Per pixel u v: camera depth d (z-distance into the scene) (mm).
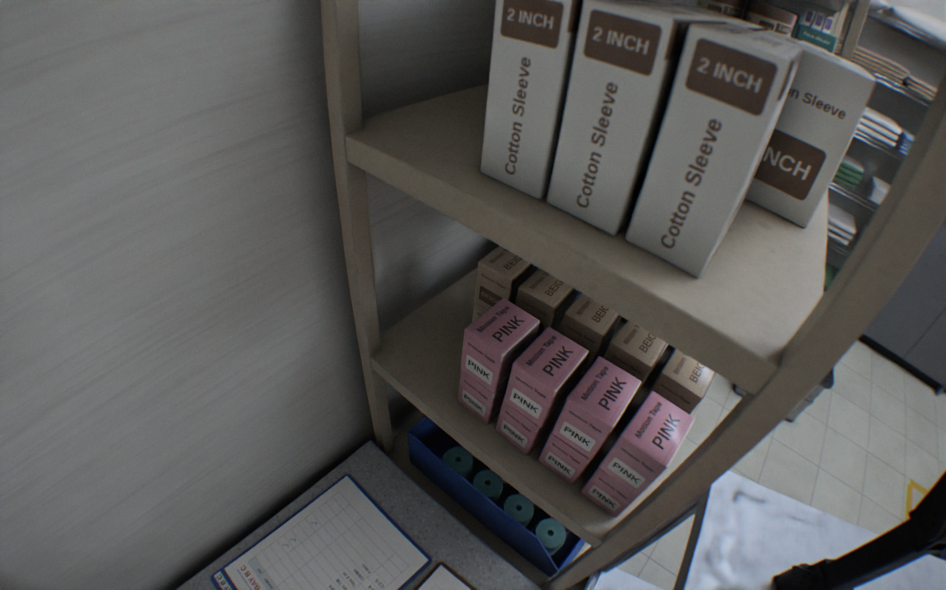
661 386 453
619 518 456
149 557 497
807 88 281
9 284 246
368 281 539
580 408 410
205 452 511
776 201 344
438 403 571
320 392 655
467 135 413
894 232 140
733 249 298
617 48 230
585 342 506
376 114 479
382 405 725
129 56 254
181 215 355
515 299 586
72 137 248
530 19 256
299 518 670
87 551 397
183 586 546
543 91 277
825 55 276
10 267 243
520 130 306
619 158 265
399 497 726
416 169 353
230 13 298
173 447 462
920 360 1949
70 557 375
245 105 353
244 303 462
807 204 324
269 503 687
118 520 427
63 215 266
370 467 766
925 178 121
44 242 261
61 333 300
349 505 700
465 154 379
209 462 525
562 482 492
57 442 327
